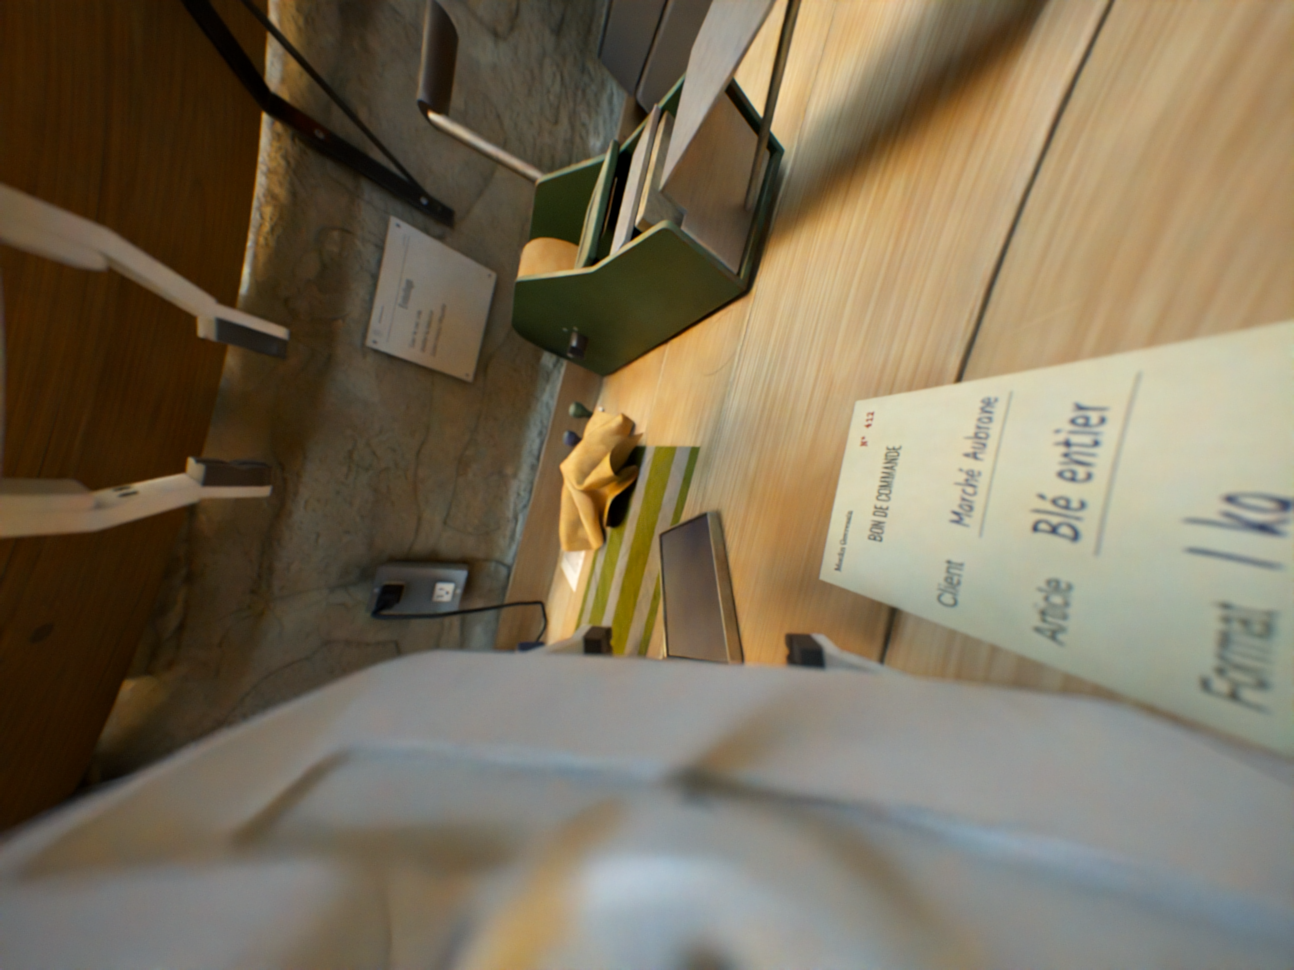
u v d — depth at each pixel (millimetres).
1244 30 106
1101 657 94
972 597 114
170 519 405
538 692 71
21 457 290
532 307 397
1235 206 97
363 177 460
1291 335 86
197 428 404
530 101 549
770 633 180
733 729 57
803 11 294
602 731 58
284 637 491
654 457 355
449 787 51
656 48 486
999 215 135
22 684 340
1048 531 104
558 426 609
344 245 458
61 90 276
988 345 126
